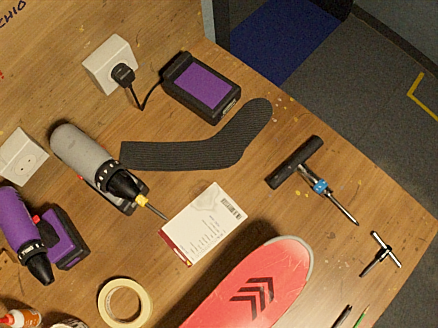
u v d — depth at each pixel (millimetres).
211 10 866
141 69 787
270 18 1987
